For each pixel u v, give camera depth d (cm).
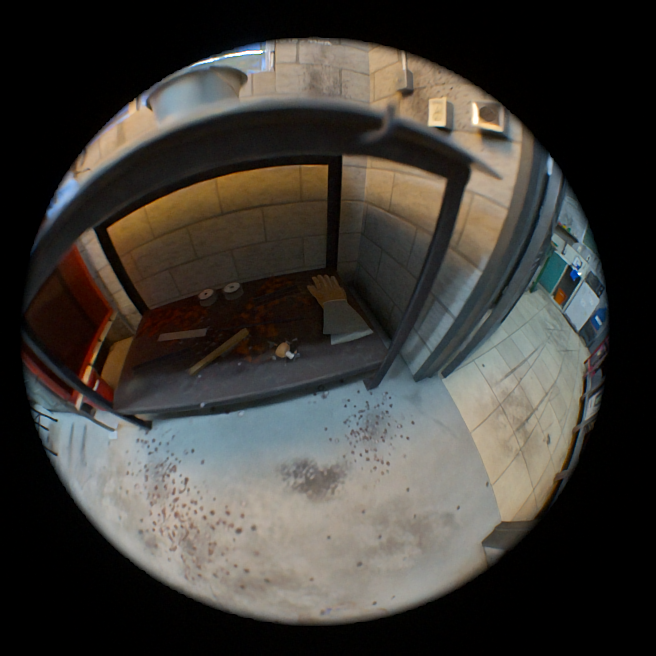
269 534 38.5
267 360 61.8
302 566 29.0
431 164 17.1
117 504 26.0
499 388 71.0
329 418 71.0
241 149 12.8
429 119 23.0
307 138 13.5
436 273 35.0
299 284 90.5
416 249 62.0
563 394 51.0
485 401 67.9
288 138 13.1
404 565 24.5
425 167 17.6
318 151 15.1
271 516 43.9
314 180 71.9
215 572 20.6
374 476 54.1
